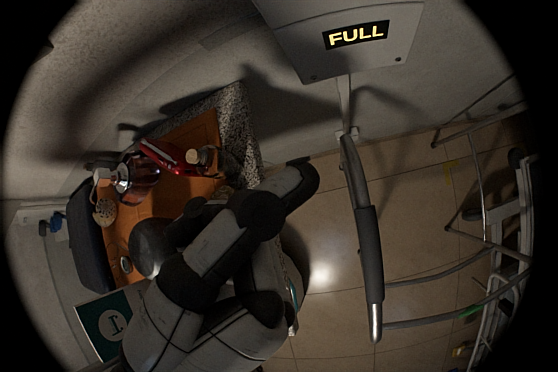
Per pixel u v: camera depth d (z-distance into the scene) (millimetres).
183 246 151
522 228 328
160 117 341
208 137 312
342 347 1085
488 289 496
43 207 525
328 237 1129
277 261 138
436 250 893
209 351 71
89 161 388
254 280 97
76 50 111
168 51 188
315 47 141
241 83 302
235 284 101
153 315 71
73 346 715
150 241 267
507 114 257
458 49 205
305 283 1179
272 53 248
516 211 500
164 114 336
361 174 286
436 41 201
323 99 432
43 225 686
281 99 402
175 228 134
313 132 676
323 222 1139
